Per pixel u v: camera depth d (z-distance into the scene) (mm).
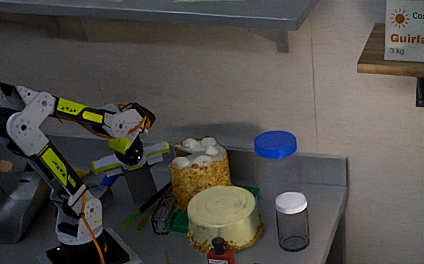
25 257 1535
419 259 1969
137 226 1618
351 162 1802
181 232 1628
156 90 1748
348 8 1557
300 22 1353
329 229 1654
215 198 1604
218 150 1696
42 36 1699
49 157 1309
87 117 1371
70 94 1788
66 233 1452
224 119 1774
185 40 1656
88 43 1696
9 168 1847
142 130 1534
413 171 1794
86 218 1440
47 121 1849
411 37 1333
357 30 1585
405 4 1297
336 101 1702
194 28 1634
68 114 1326
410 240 1932
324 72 1659
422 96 1656
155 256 1549
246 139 1802
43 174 1375
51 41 1704
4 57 1748
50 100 1277
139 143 1528
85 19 1656
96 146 1851
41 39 1704
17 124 1224
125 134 1483
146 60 1701
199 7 1372
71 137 1843
